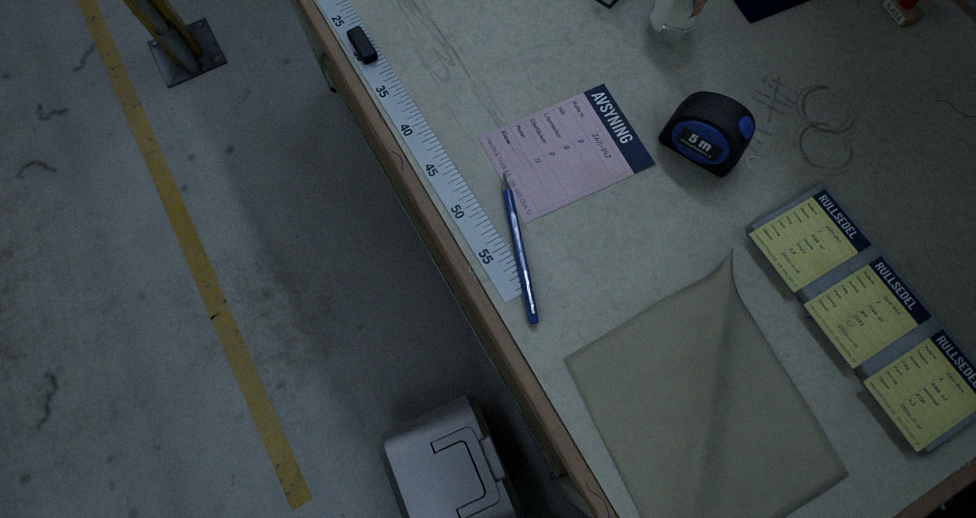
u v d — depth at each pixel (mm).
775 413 448
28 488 1232
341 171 1487
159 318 1356
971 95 547
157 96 1558
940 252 494
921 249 495
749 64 557
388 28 569
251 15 1650
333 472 1247
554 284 483
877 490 431
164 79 1567
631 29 570
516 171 517
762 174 518
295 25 1640
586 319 473
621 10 578
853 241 484
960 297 481
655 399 450
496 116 536
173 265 1400
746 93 546
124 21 1640
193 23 1630
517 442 1270
